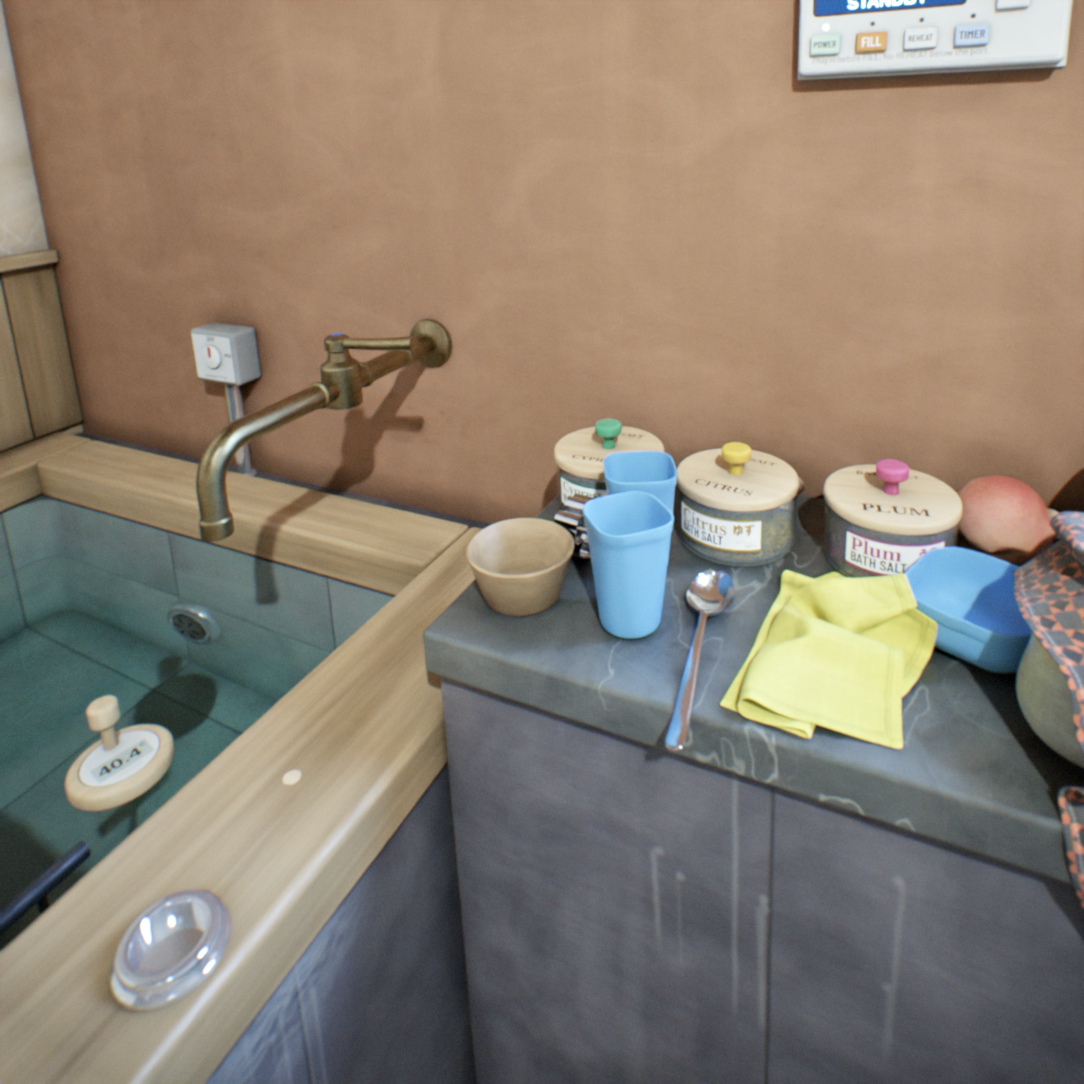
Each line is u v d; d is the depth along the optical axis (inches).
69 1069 16.77
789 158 30.02
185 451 50.17
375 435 42.63
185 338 47.71
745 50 29.85
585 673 22.63
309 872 21.13
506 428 38.69
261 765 24.59
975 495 26.70
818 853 21.12
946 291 28.67
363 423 42.82
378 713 26.59
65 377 52.80
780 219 30.68
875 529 25.43
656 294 33.65
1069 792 17.66
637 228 33.35
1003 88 26.51
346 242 40.50
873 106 28.36
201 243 45.23
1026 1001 19.47
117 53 44.77
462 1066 30.31
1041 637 18.71
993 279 27.92
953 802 18.30
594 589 26.62
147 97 44.50
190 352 47.80
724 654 23.22
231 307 45.33
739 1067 24.05
